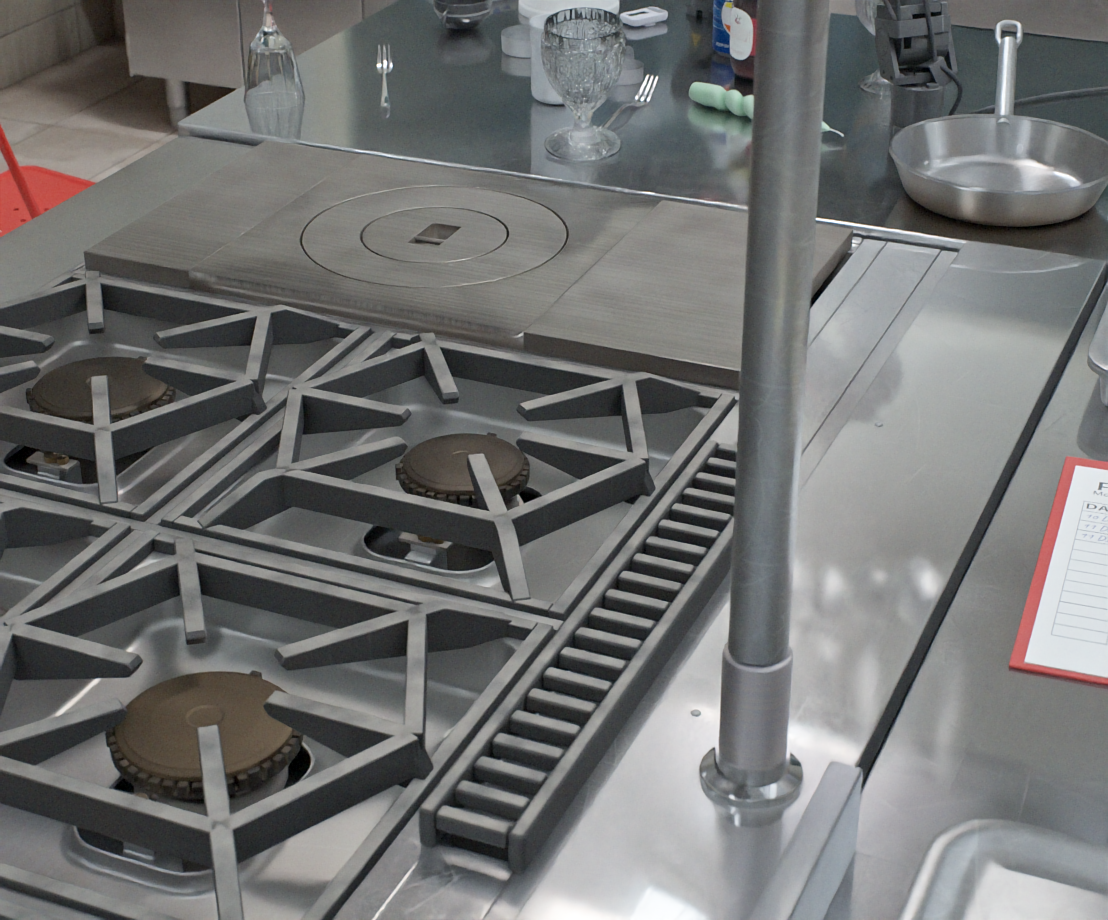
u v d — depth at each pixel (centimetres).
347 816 135.9
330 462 160.6
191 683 139.3
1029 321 187.8
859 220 211.6
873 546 152.2
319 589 143.7
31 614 141.1
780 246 108.6
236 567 146.5
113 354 200.0
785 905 105.6
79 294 192.2
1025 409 172.0
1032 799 126.0
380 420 168.9
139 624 155.5
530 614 146.9
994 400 173.5
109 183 225.4
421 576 150.7
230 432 171.3
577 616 141.2
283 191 217.9
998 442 166.8
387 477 177.4
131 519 159.4
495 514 153.0
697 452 162.6
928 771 128.6
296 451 164.5
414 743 128.0
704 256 201.3
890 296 196.8
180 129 240.8
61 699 147.3
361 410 169.3
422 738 128.8
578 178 223.1
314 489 158.0
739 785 125.0
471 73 256.6
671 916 116.0
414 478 165.5
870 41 267.7
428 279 196.6
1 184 345.0
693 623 145.2
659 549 150.1
